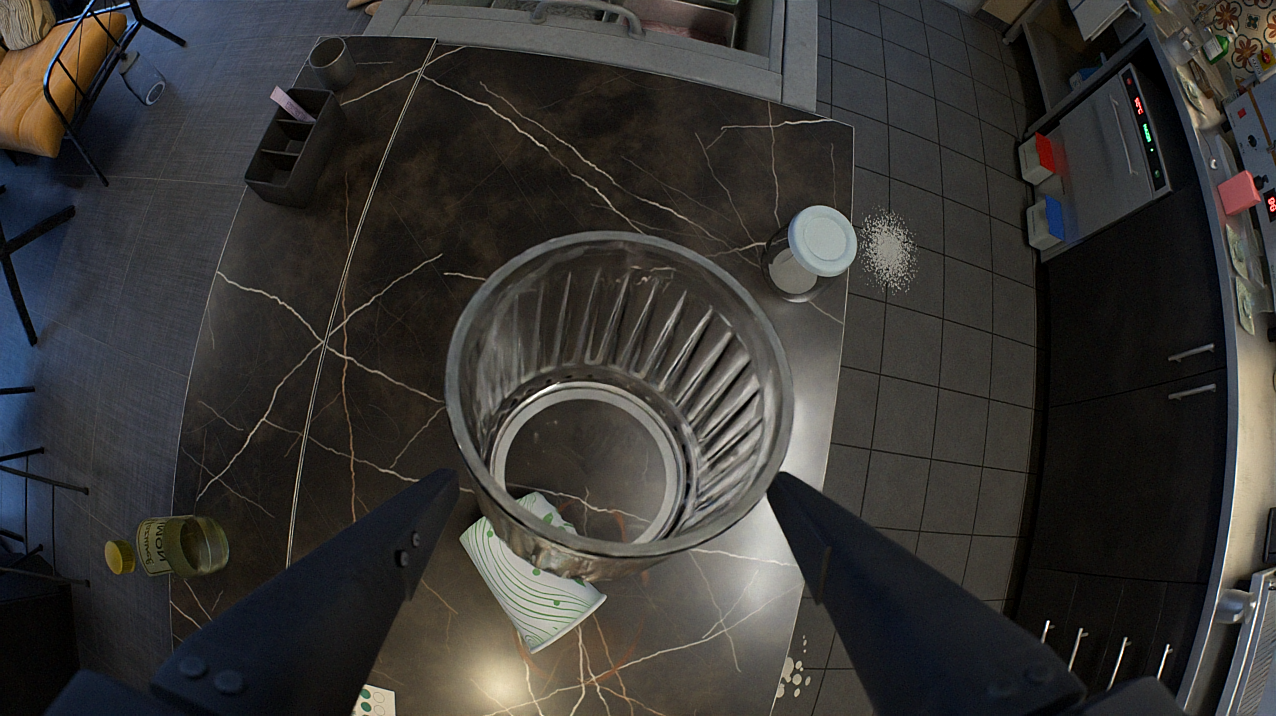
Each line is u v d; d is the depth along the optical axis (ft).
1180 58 2.719
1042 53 5.393
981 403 5.045
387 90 1.826
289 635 0.199
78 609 3.566
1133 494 3.255
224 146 4.808
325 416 1.609
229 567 1.472
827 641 4.503
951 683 0.180
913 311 5.141
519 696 1.509
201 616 1.414
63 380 4.089
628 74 1.914
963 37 6.021
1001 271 5.349
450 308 1.707
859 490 4.777
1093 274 4.277
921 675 0.198
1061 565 3.948
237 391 1.587
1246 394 2.171
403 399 1.644
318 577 0.257
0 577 2.467
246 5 5.181
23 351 4.014
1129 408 3.544
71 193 4.480
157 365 4.332
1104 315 4.065
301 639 0.200
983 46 6.047
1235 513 1.989
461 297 1.716
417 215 1.750
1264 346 2.313
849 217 1.890
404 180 1.768
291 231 1.701
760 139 1.912
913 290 5.178
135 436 4.160
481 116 1.834
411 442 1.624
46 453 3.872
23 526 3.574
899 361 5.030
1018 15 5.716
